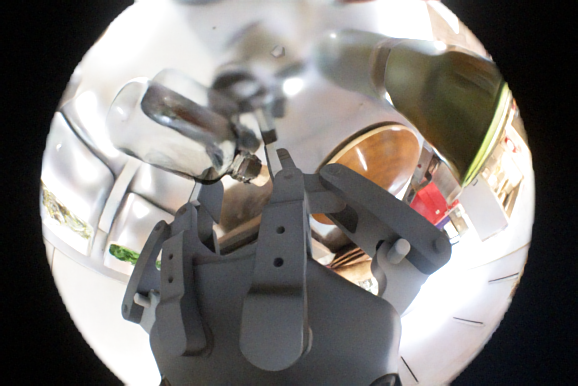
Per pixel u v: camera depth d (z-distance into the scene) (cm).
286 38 5.2
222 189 10.6
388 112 10.3
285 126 9.9
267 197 15.4
